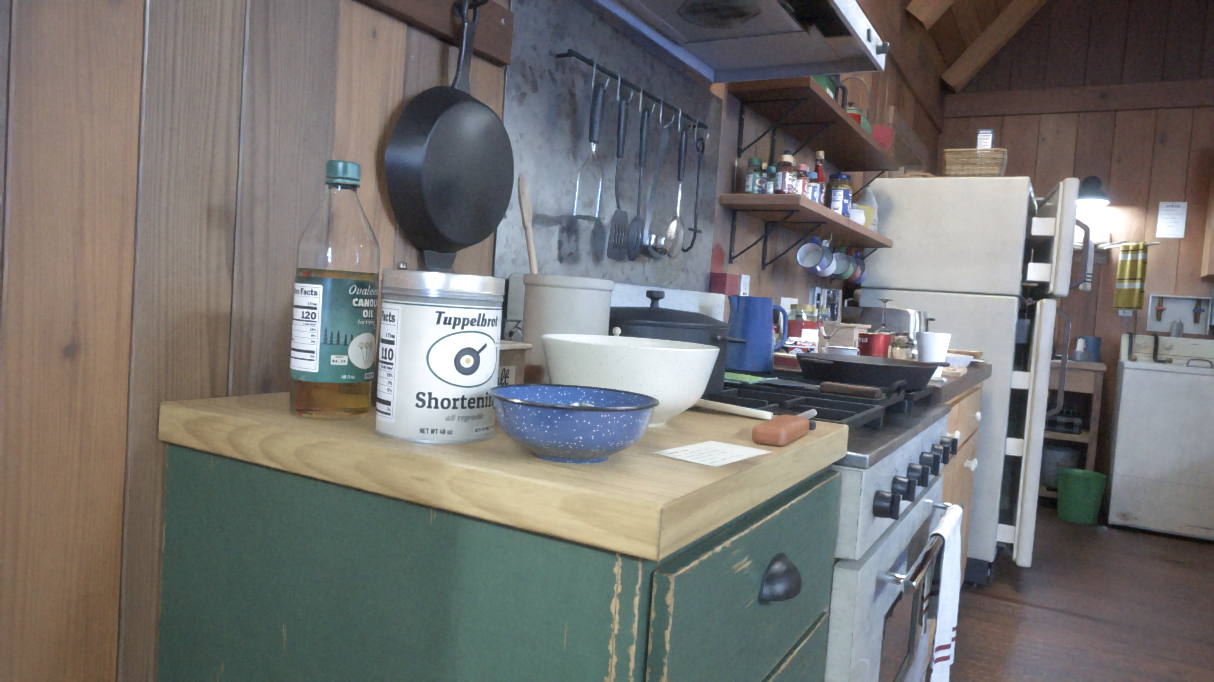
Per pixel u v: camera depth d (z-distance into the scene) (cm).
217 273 98.5
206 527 90.8
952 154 342.3
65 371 84.4
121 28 86.4
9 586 81.6
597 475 70.4
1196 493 428.7
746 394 152.7
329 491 81.1
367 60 116.0
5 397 79.9
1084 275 316.3
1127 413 443.5
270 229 104.4
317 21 108.0
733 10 170.0
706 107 218.2
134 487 91.9
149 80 89.5
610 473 71.6
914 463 147.3
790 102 237.2
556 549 67.9
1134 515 442.3
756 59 206.8
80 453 86.4
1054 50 529.4
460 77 126.6
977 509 330.9
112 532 90.1
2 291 79.1
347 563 80.0
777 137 272.0
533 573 69.1
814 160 311.4
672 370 94.0
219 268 98.7
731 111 235.2
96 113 84.9
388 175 118.3
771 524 86.6
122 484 90.6
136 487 92.1
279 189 105.1
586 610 66.6
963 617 297.8
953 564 157.3
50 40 80.6
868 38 180.8
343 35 111.9
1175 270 498.6
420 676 75.4
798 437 97.3
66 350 84.4
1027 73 537.2
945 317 336.2
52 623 85.5
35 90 79.8
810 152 306.0
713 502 70.9
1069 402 526.9
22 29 78.4
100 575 89.4
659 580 65.5
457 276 78.9
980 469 330.2
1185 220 495.6
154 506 94.1
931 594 162.6
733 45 197.0
